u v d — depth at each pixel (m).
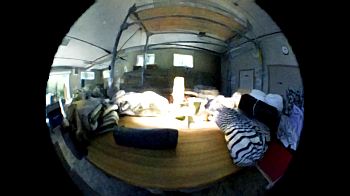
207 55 3.809
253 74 1.746
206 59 3.875
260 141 0.086
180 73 4.016
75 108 0.114
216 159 0.176
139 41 2.597
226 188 0.322
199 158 0.191
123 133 0.207
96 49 1.738
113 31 1.244
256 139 0.099
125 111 0.439
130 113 0.450
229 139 0.176
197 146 0.247
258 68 1.422
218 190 0.337
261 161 0.288
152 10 0.608
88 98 0.240
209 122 0.441
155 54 3.633
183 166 0.165
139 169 0.138
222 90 4.003
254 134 0.112
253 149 0.088
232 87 3.194
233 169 0.119
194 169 0.153
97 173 0.282
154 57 3.676
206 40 2.446
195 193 0.372
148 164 0.162
